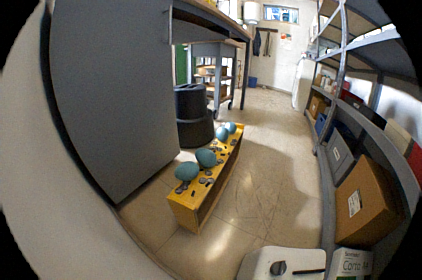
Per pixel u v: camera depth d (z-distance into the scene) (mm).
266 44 2431
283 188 584
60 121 229
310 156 795
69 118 197
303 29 1708
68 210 82
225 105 1624
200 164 412
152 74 396
